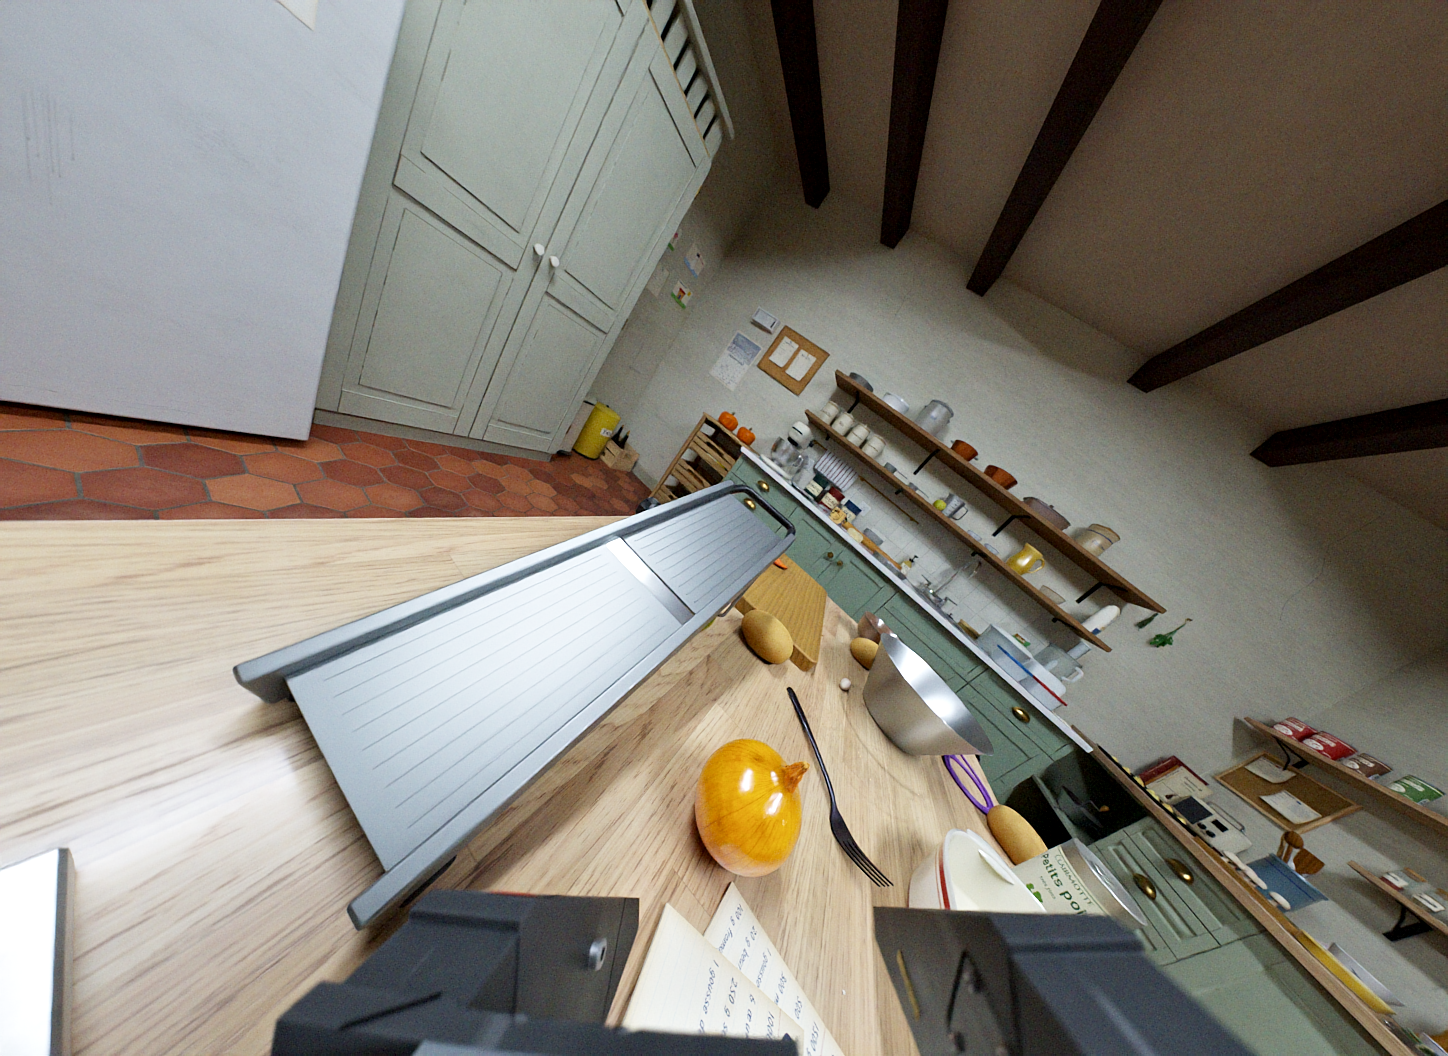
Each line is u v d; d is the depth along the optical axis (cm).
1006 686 155.6
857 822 31.1
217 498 78.7
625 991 13.8
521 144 105.1
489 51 87.4
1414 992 89.9
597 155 121.3
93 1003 7.6
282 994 9.3
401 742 13.5
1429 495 123.1
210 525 17.0
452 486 138.9
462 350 134.4
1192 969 96.7
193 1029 8.1
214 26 54.5
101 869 8.9
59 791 9.3
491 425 166.4
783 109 189.6
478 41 85.0
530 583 21.3
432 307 117.8
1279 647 151.9
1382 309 95.7
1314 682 147.6
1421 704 124.9
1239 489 154.2
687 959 15.6
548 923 6.5
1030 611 194.2
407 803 12.4
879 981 20.5
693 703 30.4
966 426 201.4
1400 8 61.8
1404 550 133.5
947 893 23.6
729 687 35.5
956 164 152.1
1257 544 152.9
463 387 144.9
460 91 88.8
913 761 48.4
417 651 15.9
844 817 30.6
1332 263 94.3
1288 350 120.8
